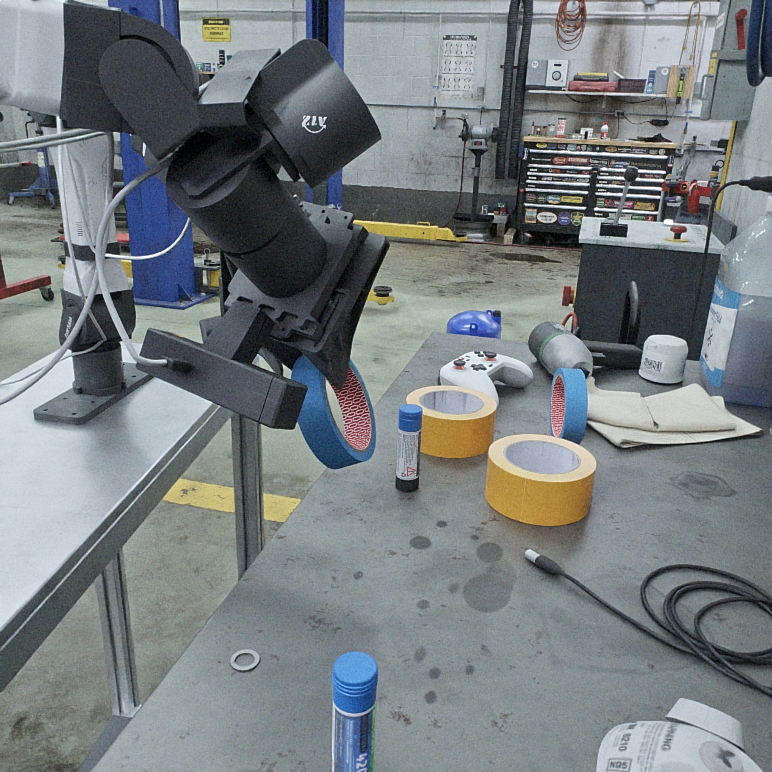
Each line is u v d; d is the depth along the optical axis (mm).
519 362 1093
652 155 7412
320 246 488
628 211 7142
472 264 6521
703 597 638
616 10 7160
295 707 505
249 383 453
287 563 662
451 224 8288
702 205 6318
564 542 712
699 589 649
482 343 1309
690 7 6992
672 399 1018
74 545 657
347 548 688
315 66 405
